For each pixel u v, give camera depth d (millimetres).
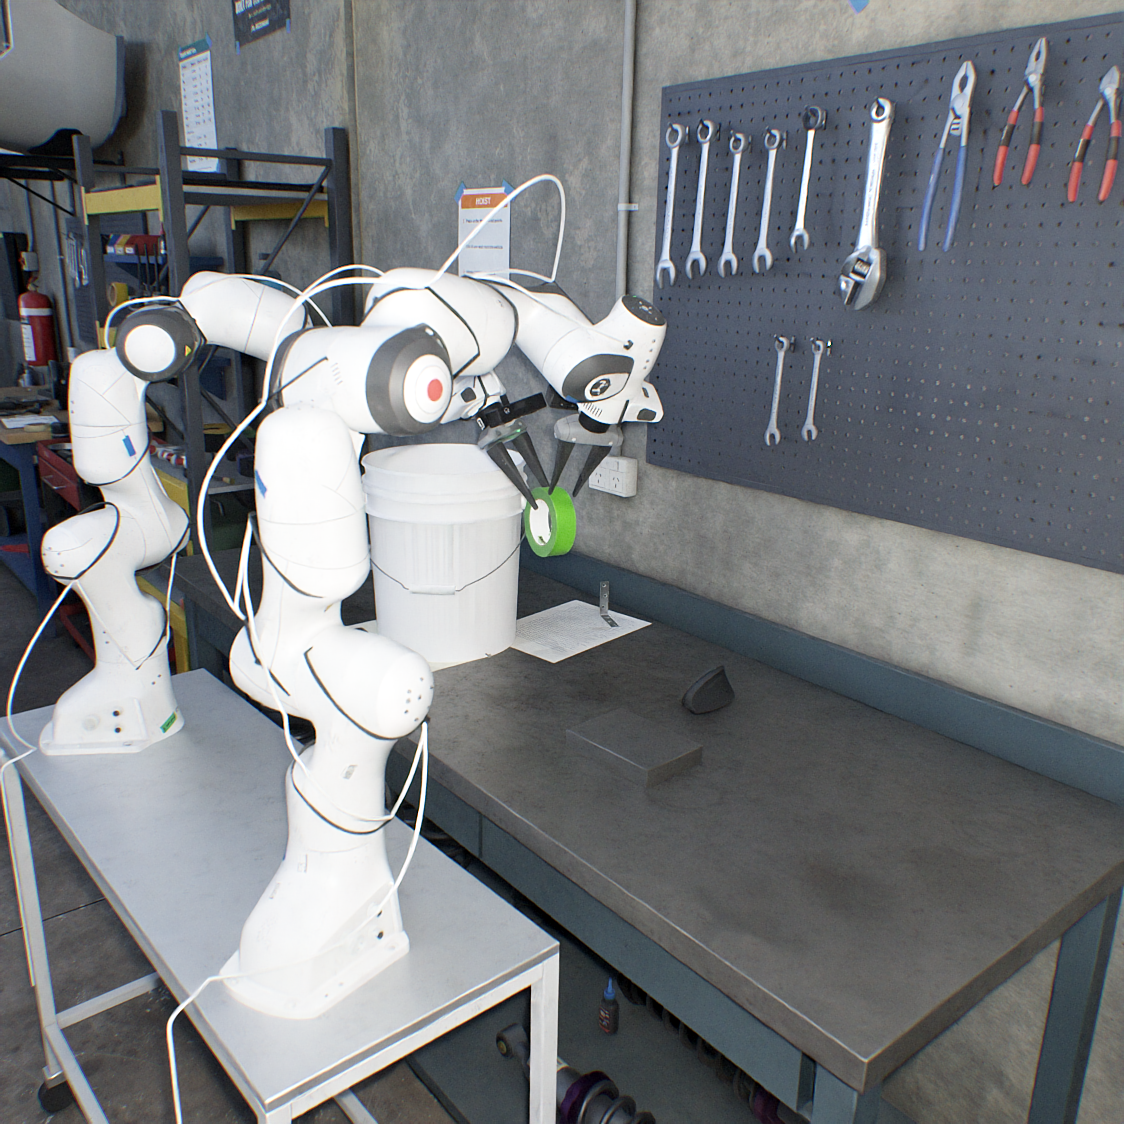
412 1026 1075
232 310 1523
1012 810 1383
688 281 1876
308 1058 1023
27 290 5863
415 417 1013
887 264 1552
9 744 1666
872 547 1682
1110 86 1239
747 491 1875
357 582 1061
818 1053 989
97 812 1463
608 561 2223
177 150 2521
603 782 1437
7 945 2437
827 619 1779
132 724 1655
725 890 1195
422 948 1188
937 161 1417
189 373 2668
